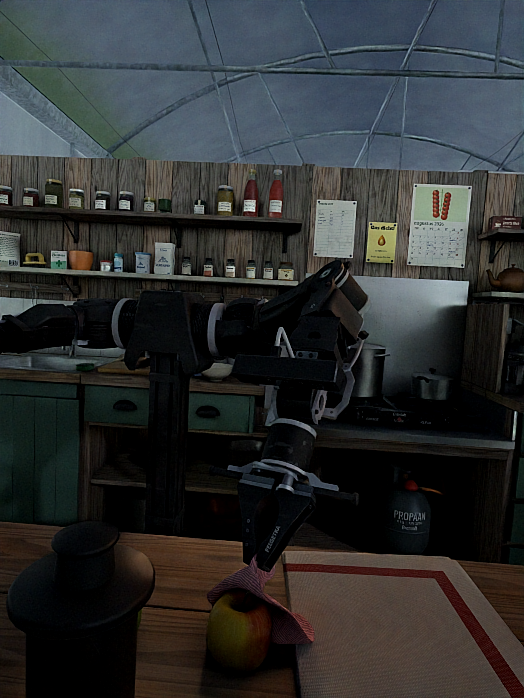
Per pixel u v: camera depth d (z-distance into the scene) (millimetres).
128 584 294
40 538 615
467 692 393
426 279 2324
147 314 817
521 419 1801
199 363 811
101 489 2126
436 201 2290
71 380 1852
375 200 2310
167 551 601
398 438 1793
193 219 2175
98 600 276
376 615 488
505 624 485
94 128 4023
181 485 897
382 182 2300
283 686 396
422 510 2020
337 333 572
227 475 521
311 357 553
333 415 546
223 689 389
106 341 859
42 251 2435
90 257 2285
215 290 2397
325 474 2443
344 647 438
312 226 2339
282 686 396
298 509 462
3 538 610
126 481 1952
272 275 2248
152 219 2235
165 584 530
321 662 418
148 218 2214
